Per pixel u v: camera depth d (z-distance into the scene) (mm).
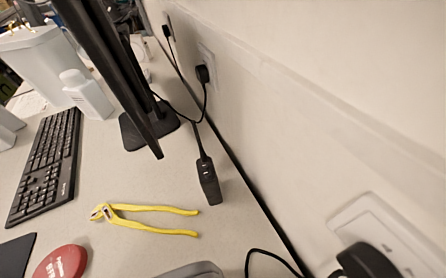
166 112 597
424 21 77
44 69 595
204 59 371
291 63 158
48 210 403
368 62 102
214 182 301
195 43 418
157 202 395
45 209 397
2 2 2914
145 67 888
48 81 627
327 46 121
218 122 513
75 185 447
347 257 141
